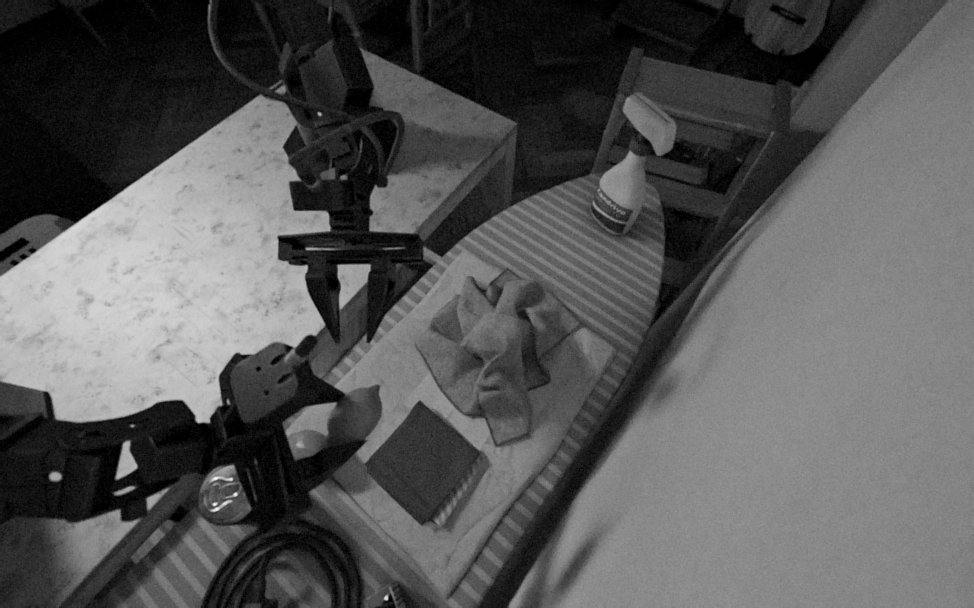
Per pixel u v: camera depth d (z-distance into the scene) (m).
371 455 0.557
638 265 0.700
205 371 0.577
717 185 1.941
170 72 2.281
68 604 0.467
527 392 0.594
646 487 0.316
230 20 2.504
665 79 1.116
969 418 0.110
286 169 0.747
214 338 0.599
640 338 0.641
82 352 0.588
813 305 0.250
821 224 0.340
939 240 0.174
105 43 2.365
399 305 0.663
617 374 0.614
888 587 0.100
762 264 0.440
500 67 2.321
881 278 0.197
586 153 2.027
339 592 0.491
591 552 0.337
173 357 0.585
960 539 0.093
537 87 2.247
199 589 0.492
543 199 0.763
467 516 0.526
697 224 1.837
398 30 1.695
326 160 0.733
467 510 0.529
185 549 0.510
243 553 0.503
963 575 0.088
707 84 1.108
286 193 0.721
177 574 0.498
